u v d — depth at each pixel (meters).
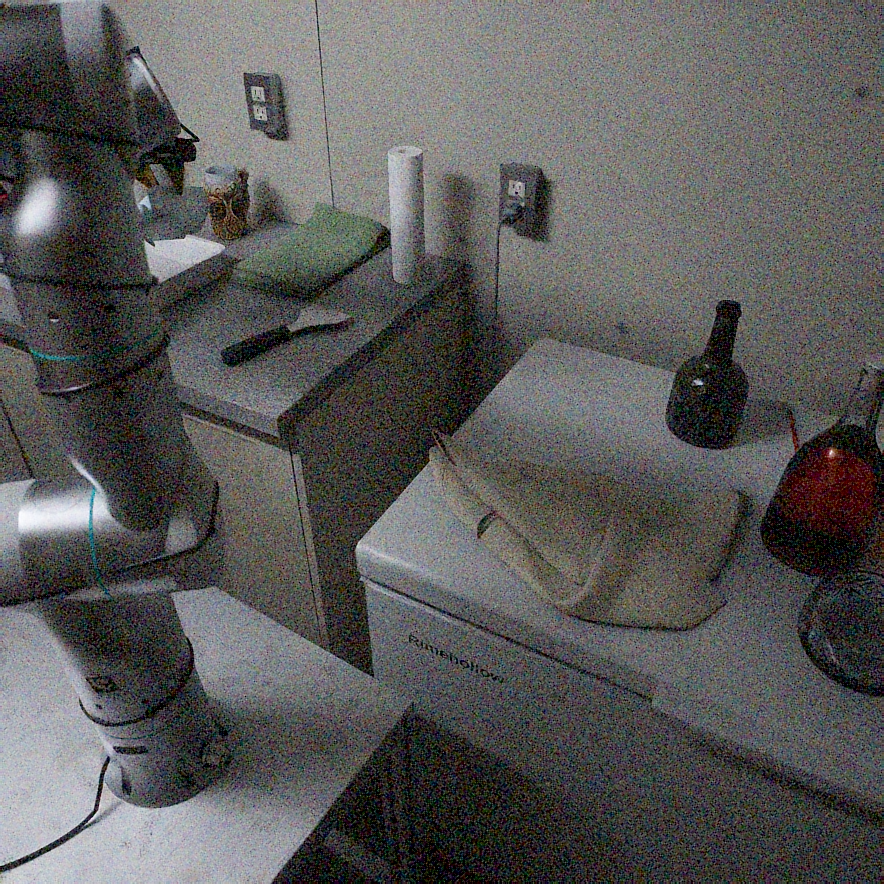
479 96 1.394
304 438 1.257
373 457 1.494
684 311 1.431
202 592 1.146
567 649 0.942
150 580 0.690
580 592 0.923
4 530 0.663
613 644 0.918
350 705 0.997
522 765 1.153
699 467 1.175
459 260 1.611
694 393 1.159
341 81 1.512
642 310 1.472
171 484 0.671
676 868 1.107
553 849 1.255
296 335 1.365
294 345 1.339
